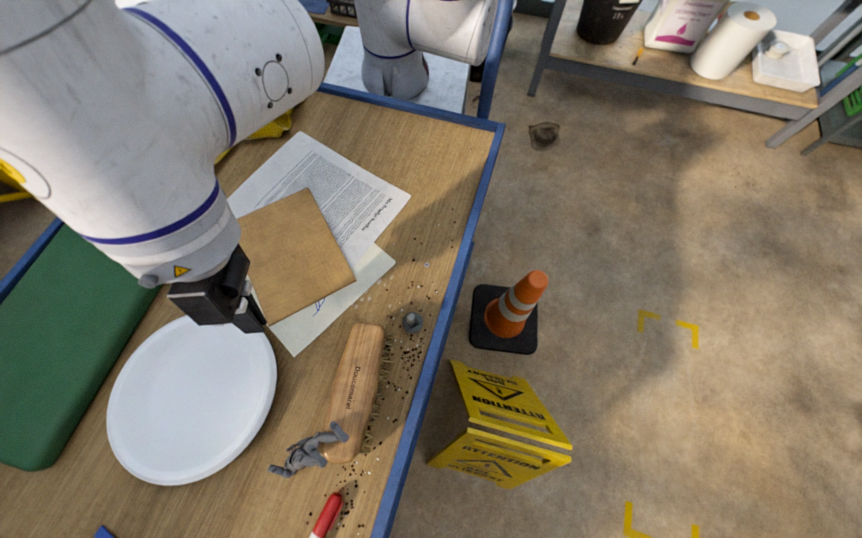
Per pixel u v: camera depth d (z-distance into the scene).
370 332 0.422
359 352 0.412
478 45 0.692
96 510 0.395
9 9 0.136
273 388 0.431
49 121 0.162
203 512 0.394
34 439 0.398
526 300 0.937
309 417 0.434
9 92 0.149
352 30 1.019
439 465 1.035
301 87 0.303
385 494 0.390
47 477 0.408
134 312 0.467
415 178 0.583
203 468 0.392
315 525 0.377
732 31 1.312
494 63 0.530
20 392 0.419
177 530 0.387
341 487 0.403
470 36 0.678
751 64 1.505
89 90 0.166
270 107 0.276
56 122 0.163
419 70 0.868
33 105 0.155
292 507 0.396
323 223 0.539
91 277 0.480
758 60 1.446
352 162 0.596
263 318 0.417
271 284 0.501
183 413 0.434
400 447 0.409
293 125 0.632
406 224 0.547
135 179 0.200
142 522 0.390
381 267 0.516
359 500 0.398
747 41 1.312
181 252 0.248
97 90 0.168
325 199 0.565
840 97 1.350
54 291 0.471
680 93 1.534
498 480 0.972
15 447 0.395
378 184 0.578
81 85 0.162
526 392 0.963
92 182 0.188
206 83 0.220
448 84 0.926
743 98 1.472
